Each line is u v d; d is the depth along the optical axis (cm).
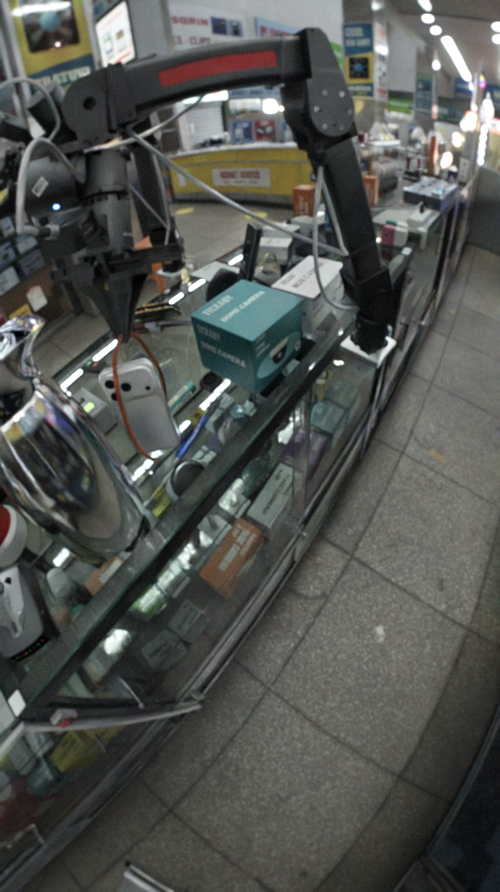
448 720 79.9
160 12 290.9
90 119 19.8
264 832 65.6
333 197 33.4
